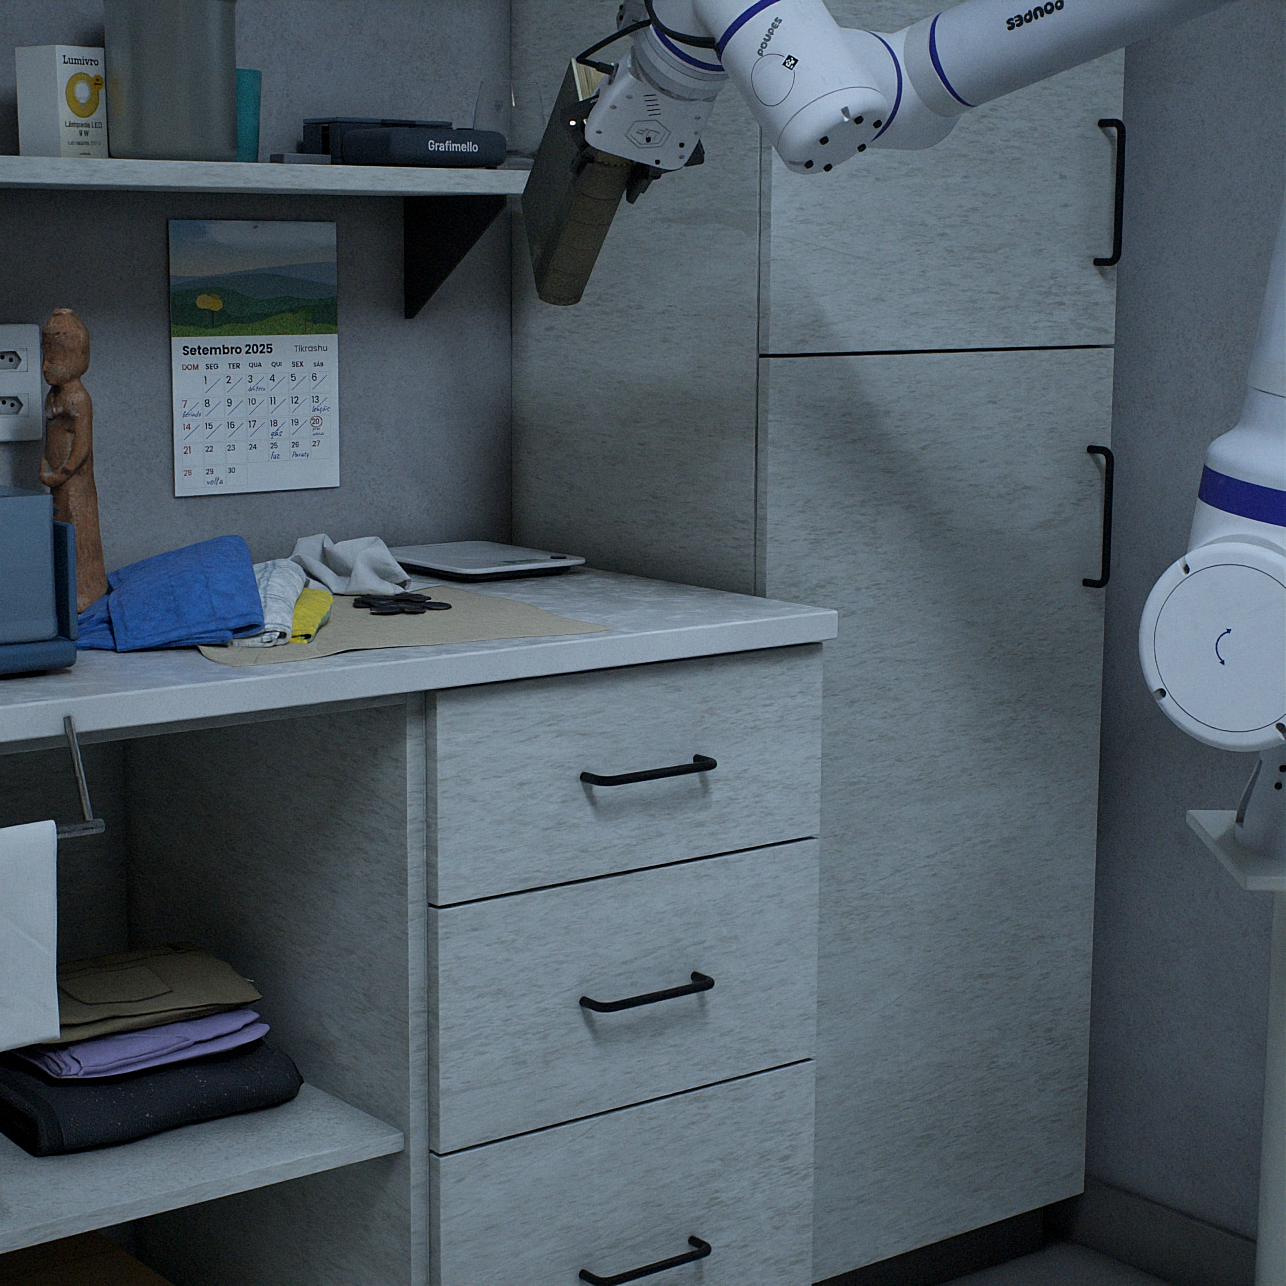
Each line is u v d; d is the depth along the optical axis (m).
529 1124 2.412
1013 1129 3.051
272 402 2.813
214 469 2.779
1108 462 2.952
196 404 2.754
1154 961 3.092
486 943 2.352
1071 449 2.959
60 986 2.445
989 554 2.895
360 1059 2.409
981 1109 3.010
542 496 2.989
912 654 2.838
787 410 2.673
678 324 2.758
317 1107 2.423
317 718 2.413
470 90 2.929
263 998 2.550
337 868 2.410
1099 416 2.982
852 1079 2.866
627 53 2.249
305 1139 2.337
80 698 2.039
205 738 2.596
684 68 2.185
